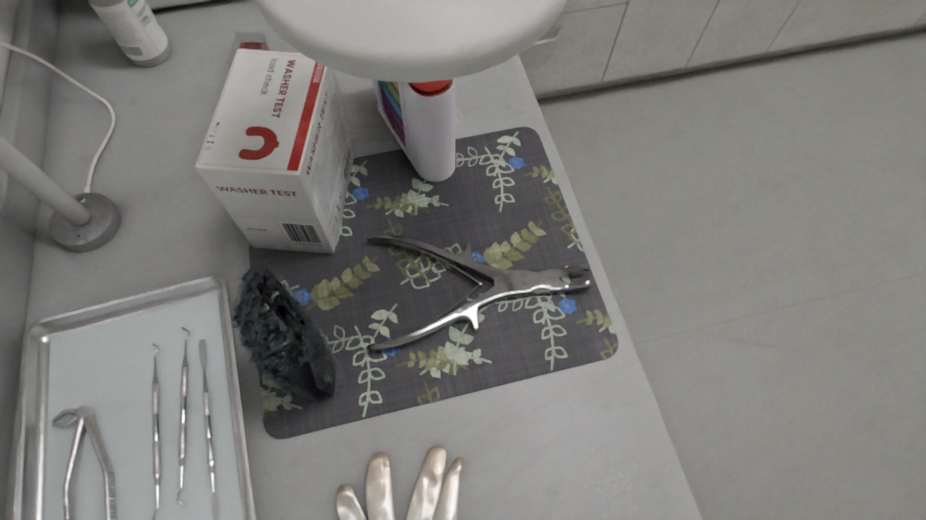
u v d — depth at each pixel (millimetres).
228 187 484
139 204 618
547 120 1831
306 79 505
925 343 1503
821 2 1694
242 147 469
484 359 543
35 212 606
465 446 508
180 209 616
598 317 565
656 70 1790
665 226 1656
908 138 1822
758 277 1585
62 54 718
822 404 1424
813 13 1731
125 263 586
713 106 1870
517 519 482
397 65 280
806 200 1706
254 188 482
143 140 658
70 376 526
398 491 490
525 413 522
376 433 512
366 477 487
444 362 541
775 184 1731
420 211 618
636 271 1587
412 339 537
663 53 1724
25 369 513
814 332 1512
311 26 281
